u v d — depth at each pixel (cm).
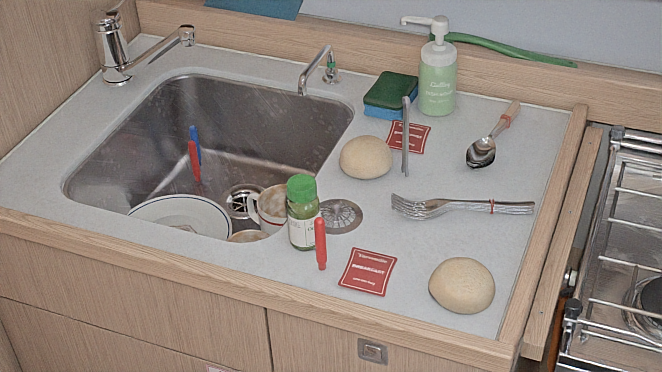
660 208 126.5
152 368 132.8
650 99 131.1
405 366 108.7
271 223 134.2
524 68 136.1
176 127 156.9
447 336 101.0
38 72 138.0
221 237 141.9
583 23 138.8
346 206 121.1
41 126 140.5
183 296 117.9
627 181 131.5
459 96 142.2
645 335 107.4
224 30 154.4
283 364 118.7
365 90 144.7
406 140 122.6
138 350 131.1
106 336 132.2
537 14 140.8
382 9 151.4
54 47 140.3
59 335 137.6
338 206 118.6
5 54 130.0
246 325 116.4
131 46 158.9
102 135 138.5
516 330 101.2
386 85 139.7
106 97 146.2
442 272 106.5
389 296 108.9
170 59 154.8
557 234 118.8
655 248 120.2
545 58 140.5
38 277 129.3
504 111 138.4
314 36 147.7
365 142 126.1
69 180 131.5
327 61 145.0
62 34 141.5
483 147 128.4
